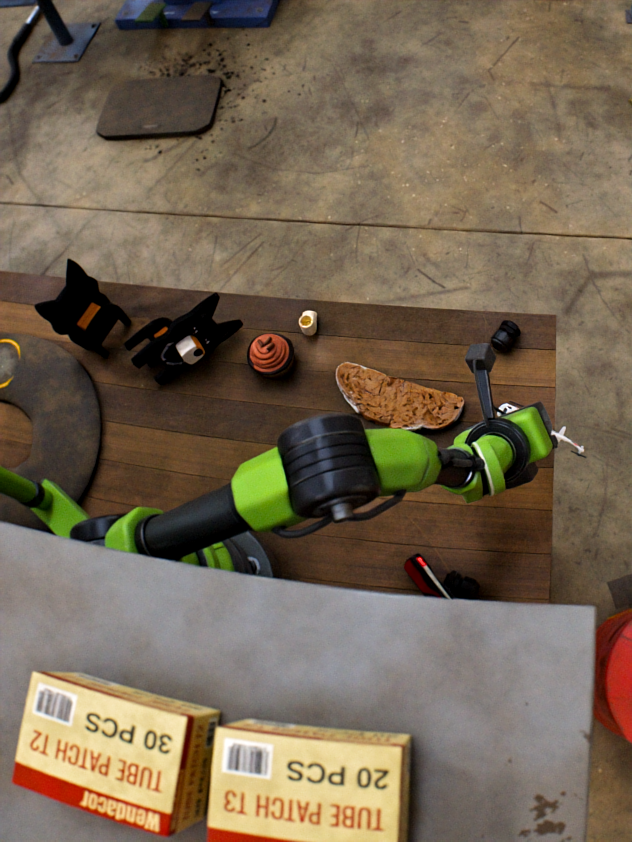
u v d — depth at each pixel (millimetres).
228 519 487
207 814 330
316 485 451
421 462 515
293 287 2005
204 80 2478
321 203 2177
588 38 2586
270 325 994
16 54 2692
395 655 394
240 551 730
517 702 374
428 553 804
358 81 2487
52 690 325
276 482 469
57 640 392
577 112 2367
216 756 310
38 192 2244
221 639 399
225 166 2279
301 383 941
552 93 2422
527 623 403
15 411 914
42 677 329
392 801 297
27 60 2663
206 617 407
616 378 1811
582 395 1787
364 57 2560
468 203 2159
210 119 2367
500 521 825
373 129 2350
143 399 928
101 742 310
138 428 903
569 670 385
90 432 886
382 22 2674
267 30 2677
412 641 399
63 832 313
